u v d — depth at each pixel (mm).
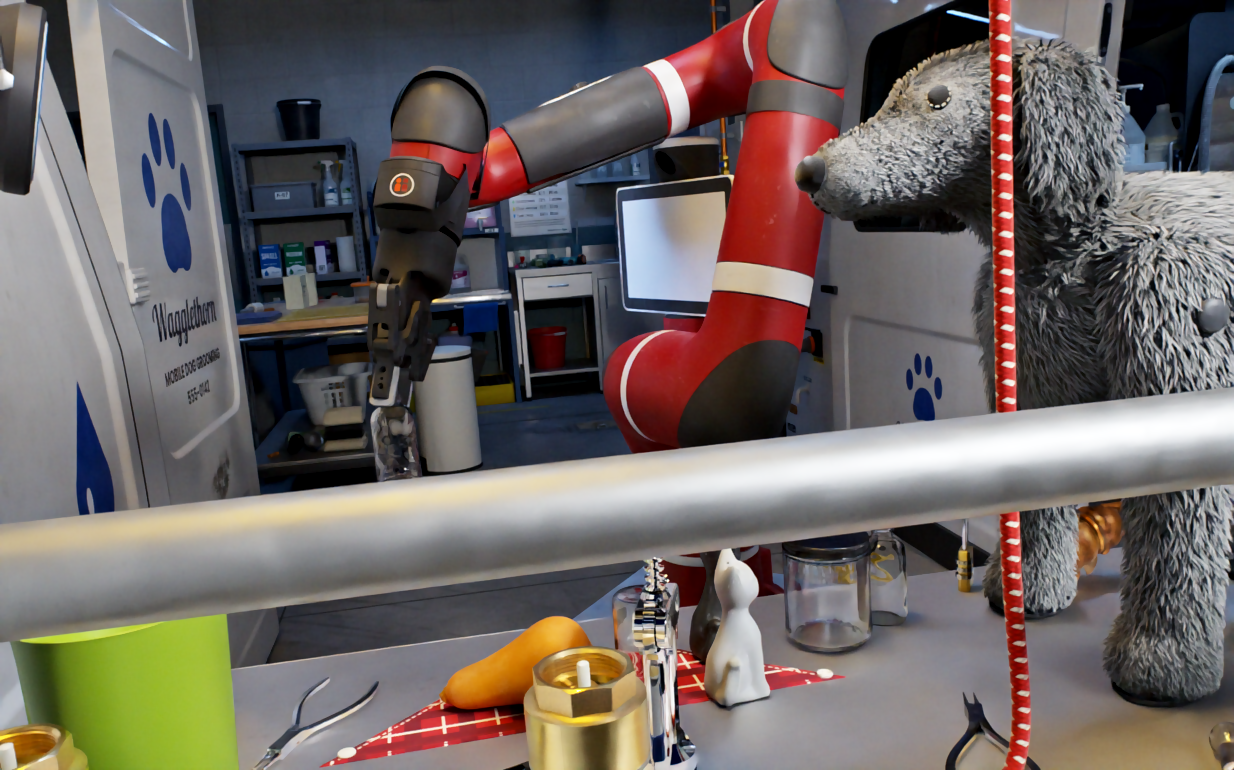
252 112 6687
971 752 657
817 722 709
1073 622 842
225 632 637
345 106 6783
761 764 661
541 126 1127
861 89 3222
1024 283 722
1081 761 638
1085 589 908
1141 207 689
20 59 911
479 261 7063
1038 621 848
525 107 6990
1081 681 740
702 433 1054
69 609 339
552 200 7122
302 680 838
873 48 3163
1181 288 641
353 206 6458
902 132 672
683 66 1166
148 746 587
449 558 359
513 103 6971
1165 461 403
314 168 6815
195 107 2646
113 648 568
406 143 953
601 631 894
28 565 336
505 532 360
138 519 350
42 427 1384
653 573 636
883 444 390
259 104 6686
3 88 888
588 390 7007
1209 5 3906
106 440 1634
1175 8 3509
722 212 1143
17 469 1292
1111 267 665
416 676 830
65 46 6428
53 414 1427
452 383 4805
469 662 850
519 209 7092
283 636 3014
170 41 2446
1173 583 676
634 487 370
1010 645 563
